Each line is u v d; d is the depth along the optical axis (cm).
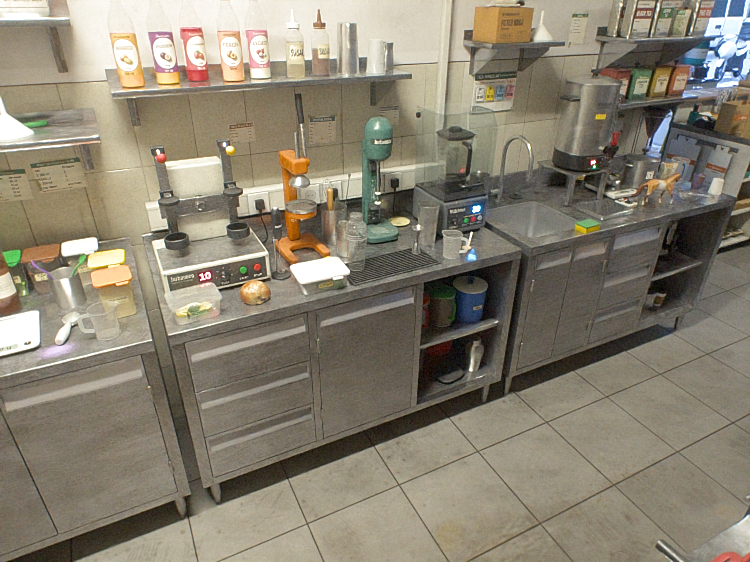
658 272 284.2
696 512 205.2
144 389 163.6
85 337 157.7
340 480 216.3
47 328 161.6
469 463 224.9
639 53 278.0
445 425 244.2
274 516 201.2
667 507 207.0
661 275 281.6
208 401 178.4
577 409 255.0
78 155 179.8
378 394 214.7
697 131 390.4
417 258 205.3
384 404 219.2
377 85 213.0
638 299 273.2
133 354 156.5
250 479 216.1
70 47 165.4
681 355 293.6
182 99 186.9
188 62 171.9
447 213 217.0
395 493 211.0
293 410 197.0
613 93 234.8
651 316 294.4
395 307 197.5
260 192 209.1
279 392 189.9
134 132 184.7
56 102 170.2
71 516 172.3
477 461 225.9
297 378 191.4
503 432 240.9
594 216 245.6
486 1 223.9
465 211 221.0
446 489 213.0
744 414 253.2
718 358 291.7
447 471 221.0
